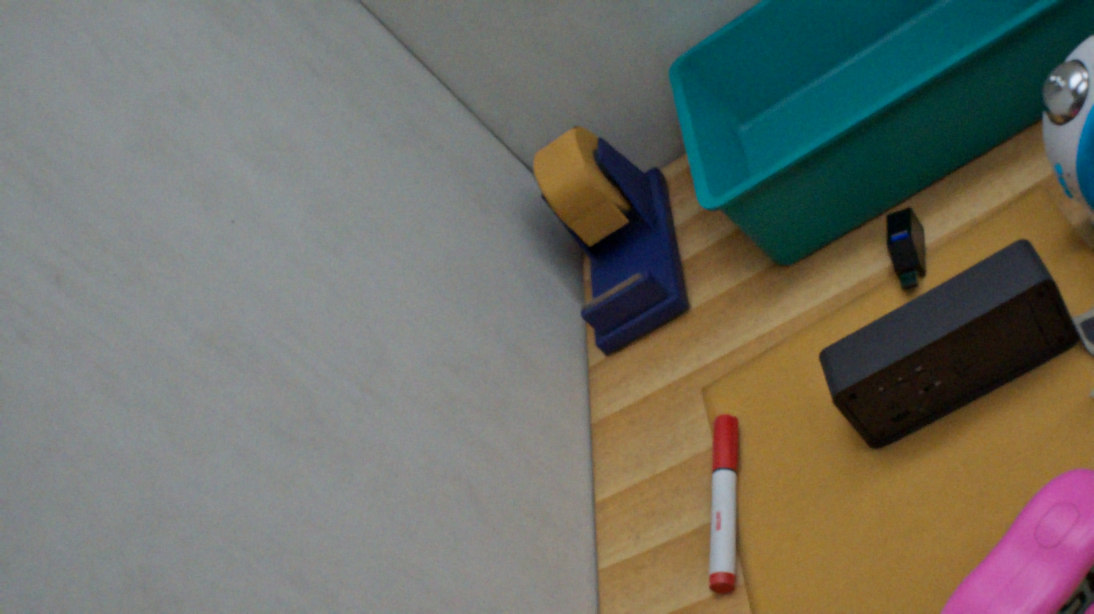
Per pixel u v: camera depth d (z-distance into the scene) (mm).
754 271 760
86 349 405
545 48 865
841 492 572
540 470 684
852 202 685
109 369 412
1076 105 468
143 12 559
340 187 654
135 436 406
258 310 520
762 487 618
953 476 523
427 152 792
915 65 772
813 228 702
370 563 492
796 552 567
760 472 628
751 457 641
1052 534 376
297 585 442
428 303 674
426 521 549
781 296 721
